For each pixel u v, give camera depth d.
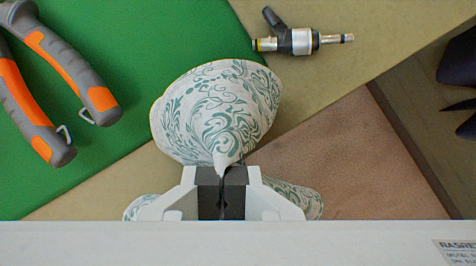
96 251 0.084
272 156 1.192
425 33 0.277
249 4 0.277
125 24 0.273
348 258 0.083
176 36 0.273
